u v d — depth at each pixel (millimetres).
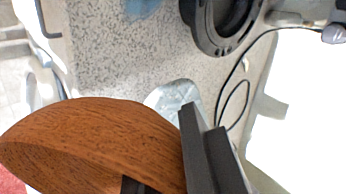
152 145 73
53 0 364
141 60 350
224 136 70
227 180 58
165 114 362
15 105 1134
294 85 605
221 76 525
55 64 650
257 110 720
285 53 601
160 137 78
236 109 663
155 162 68
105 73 319
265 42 595
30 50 1068
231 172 60
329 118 557
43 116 81
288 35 582
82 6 259
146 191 63
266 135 718
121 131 73
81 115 78
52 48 473
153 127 82
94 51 293
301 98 599
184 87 363
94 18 274
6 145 102
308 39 547
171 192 65
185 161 62
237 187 56
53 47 462
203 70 468
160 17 337
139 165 66
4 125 1142
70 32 266
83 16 265
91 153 65
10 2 938
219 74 516
